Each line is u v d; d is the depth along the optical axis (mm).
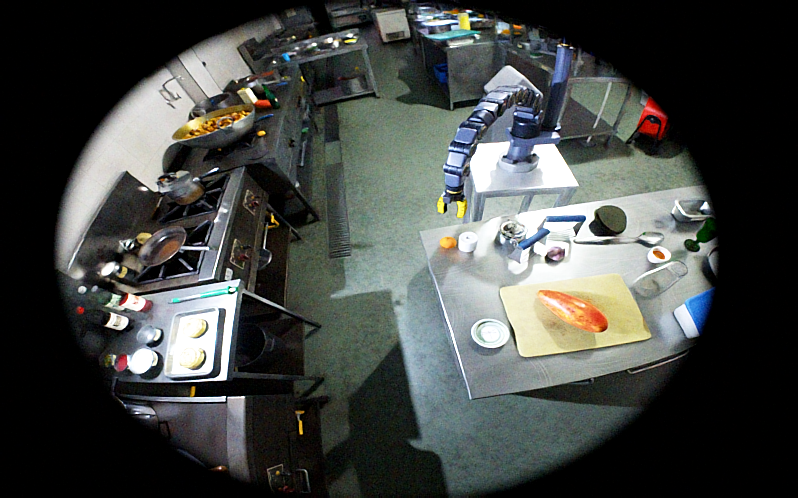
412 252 2029
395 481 1204
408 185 2469
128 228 1419
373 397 1491
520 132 971
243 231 1446
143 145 1667
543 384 658
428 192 2371
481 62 2567
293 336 1523
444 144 2743
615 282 763
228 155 1868
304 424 1298
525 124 931
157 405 845
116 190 1376
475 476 1156
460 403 1394
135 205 1495
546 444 1186
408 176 2542
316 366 1654
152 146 1749
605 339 678
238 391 1632
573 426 1210
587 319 648
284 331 1551
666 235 826
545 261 862
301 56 3134
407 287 1866
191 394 1516
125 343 983
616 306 722
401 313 1764
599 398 1263
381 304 1826
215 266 1142
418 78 3895
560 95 854
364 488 1198
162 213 1489
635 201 929
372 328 1739
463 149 612
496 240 942
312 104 3651
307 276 2071
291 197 2399
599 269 810
